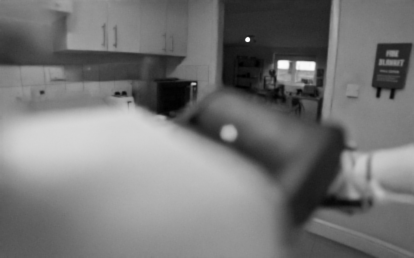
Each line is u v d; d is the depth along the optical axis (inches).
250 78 273.98
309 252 58.53
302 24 110.11
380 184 11.26
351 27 52.24
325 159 5.71
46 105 6.96
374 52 50.09
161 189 2.75
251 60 268.90
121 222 2.10
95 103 7.69
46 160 3.18
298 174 5.37
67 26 48.77
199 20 81.26
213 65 80.30
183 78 90.51
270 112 7.47
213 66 80.38
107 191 2.59
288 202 5.10
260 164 6.66
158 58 91.73
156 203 2.46
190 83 81.47
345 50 54.25
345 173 9.81
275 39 192.54
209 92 9.39
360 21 50.70
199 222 2.40
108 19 57.40
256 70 267.30
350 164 14.06
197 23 82.04
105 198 2.44
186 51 86.67
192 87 79.08
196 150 4.09
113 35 59.74
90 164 3.22
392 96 48.62
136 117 6.12
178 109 78.34
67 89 62.72
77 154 3.51
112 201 2.40
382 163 11.12
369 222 56.49
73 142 4.00
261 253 2.53
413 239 50.94
